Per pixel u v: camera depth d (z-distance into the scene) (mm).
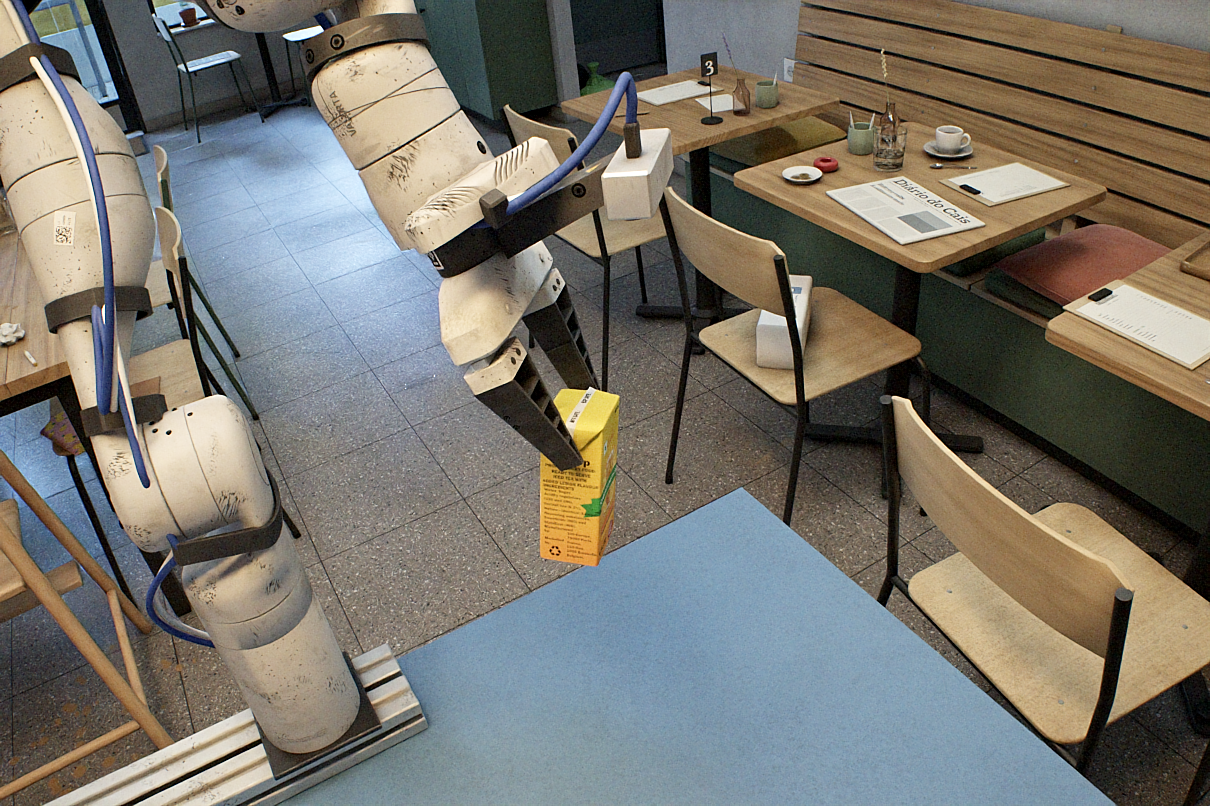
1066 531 1391
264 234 4018
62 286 549
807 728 772
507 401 501
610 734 789
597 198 477
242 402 2833
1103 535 1375
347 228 3946
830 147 2097
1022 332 2094
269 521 619
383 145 460
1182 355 1259
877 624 857
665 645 866
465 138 477
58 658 1987
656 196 453
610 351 2844
